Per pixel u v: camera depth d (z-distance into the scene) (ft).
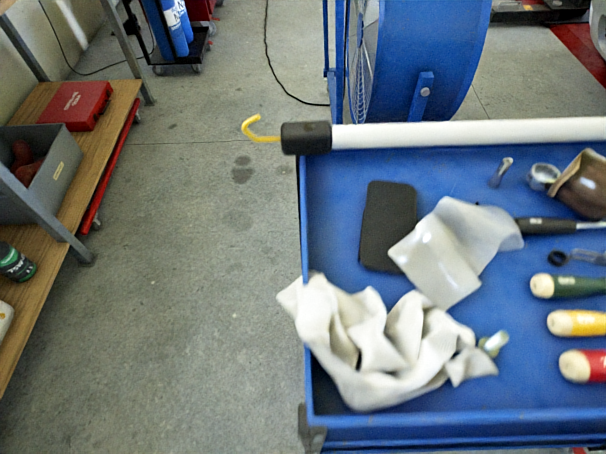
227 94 6.993
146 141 6.186
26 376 3.864
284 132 1.729
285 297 1.487
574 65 7.377
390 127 1.749
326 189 1.908
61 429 3.552
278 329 4.124
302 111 6.615
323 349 1.197
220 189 5.469
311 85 7.124
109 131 5.504
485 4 3.480
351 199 1.862
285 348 3.991
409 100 4.174
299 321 1.275
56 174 4.541
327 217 1.794
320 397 1.295
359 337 1.226
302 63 7.634
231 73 7.450
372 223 1.684
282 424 3.540
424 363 1.210
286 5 9.399
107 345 4.051
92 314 4.280
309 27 8.624
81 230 4.682
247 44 8.179
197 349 4.003
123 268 4.657
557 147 2.071
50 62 7.008
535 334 1.417
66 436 3.514
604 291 1.477
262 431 3.507
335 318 1.318
